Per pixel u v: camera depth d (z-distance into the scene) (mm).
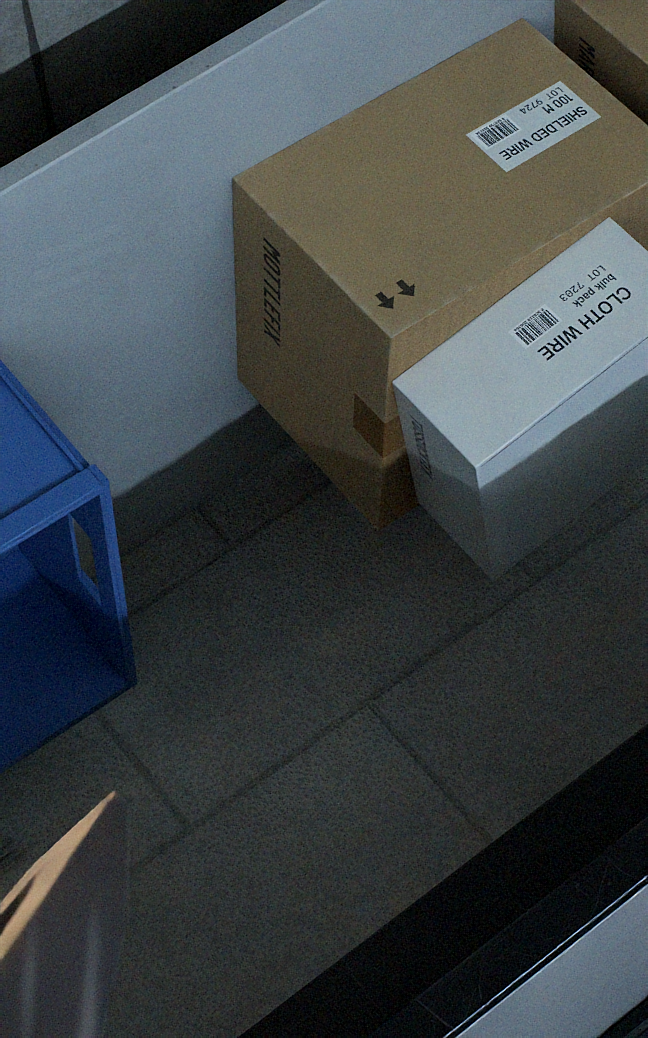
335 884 1842
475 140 1699
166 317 1747
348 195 1663
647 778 1244
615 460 1741
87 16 1720
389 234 1640
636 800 1237
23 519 1504
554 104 1723
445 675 1948
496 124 1709
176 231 1675
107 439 1814
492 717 1923
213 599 2002
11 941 137
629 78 1767
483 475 1597
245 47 1578
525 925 1152
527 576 2001
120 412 1799
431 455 1663
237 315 1806
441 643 1966
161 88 1559
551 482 1687
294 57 1620
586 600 1985
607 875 1166
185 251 1701
